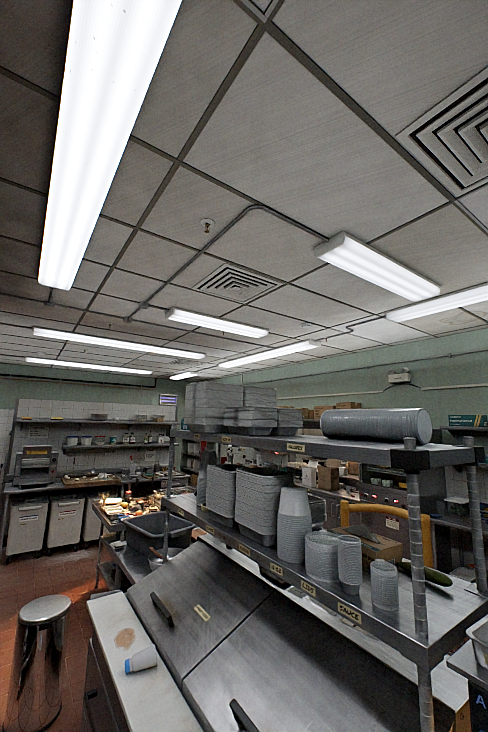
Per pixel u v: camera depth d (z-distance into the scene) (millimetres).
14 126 1236
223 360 5926
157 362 6296
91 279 2589
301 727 845
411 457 709
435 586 892
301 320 3490
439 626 714
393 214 1701
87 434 5254
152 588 1578
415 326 3617
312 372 5755
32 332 3982
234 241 1992
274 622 1184
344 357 5210
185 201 1637
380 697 859
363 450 813
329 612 1160
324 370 5528
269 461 6442
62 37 942
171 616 1308
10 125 1232
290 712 886
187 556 1756
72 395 7573
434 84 1048
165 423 5740
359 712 840
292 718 871
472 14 868
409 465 711
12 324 3915
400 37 923
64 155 1278
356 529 1119
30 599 3204
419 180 1460
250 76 1037
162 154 1346
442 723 771
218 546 1748
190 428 1619
